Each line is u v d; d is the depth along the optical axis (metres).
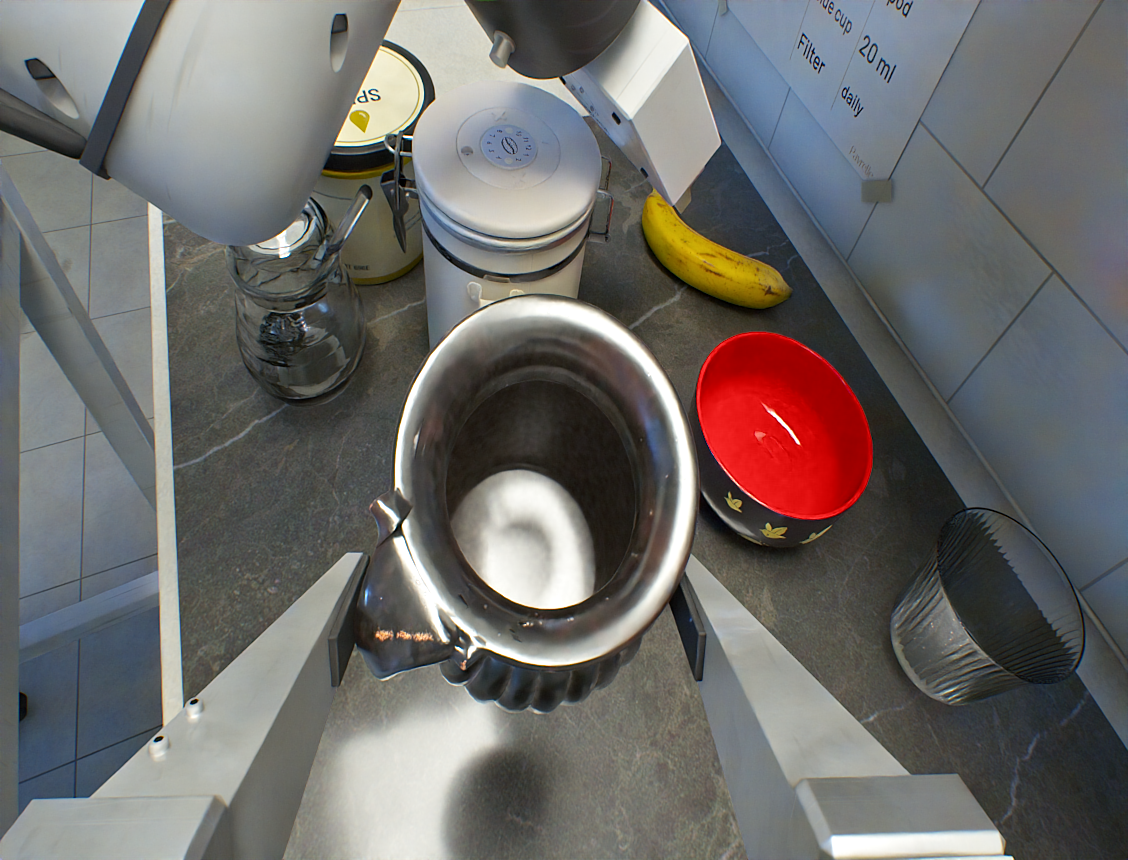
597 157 0.408
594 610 0.156
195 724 0.109
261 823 0.106
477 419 0.231
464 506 0.247
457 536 0.243
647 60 0.322
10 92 0.179
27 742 1.139
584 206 0.387
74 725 1.162
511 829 0.352
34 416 1.448
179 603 0.387
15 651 0.439
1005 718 0.423
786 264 0.618
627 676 0.402
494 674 0.170
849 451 0.459
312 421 0.461
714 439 0.490
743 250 0.619
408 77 0.494
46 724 1.157
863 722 0.408
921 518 0.492
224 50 0.180
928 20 0.503
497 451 0.247
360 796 0.350
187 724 0.109
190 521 0.413
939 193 0.524
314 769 0.354
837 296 0.607
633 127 0.328
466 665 0.145
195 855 0.083
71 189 1.800
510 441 0.246
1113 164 0.407
